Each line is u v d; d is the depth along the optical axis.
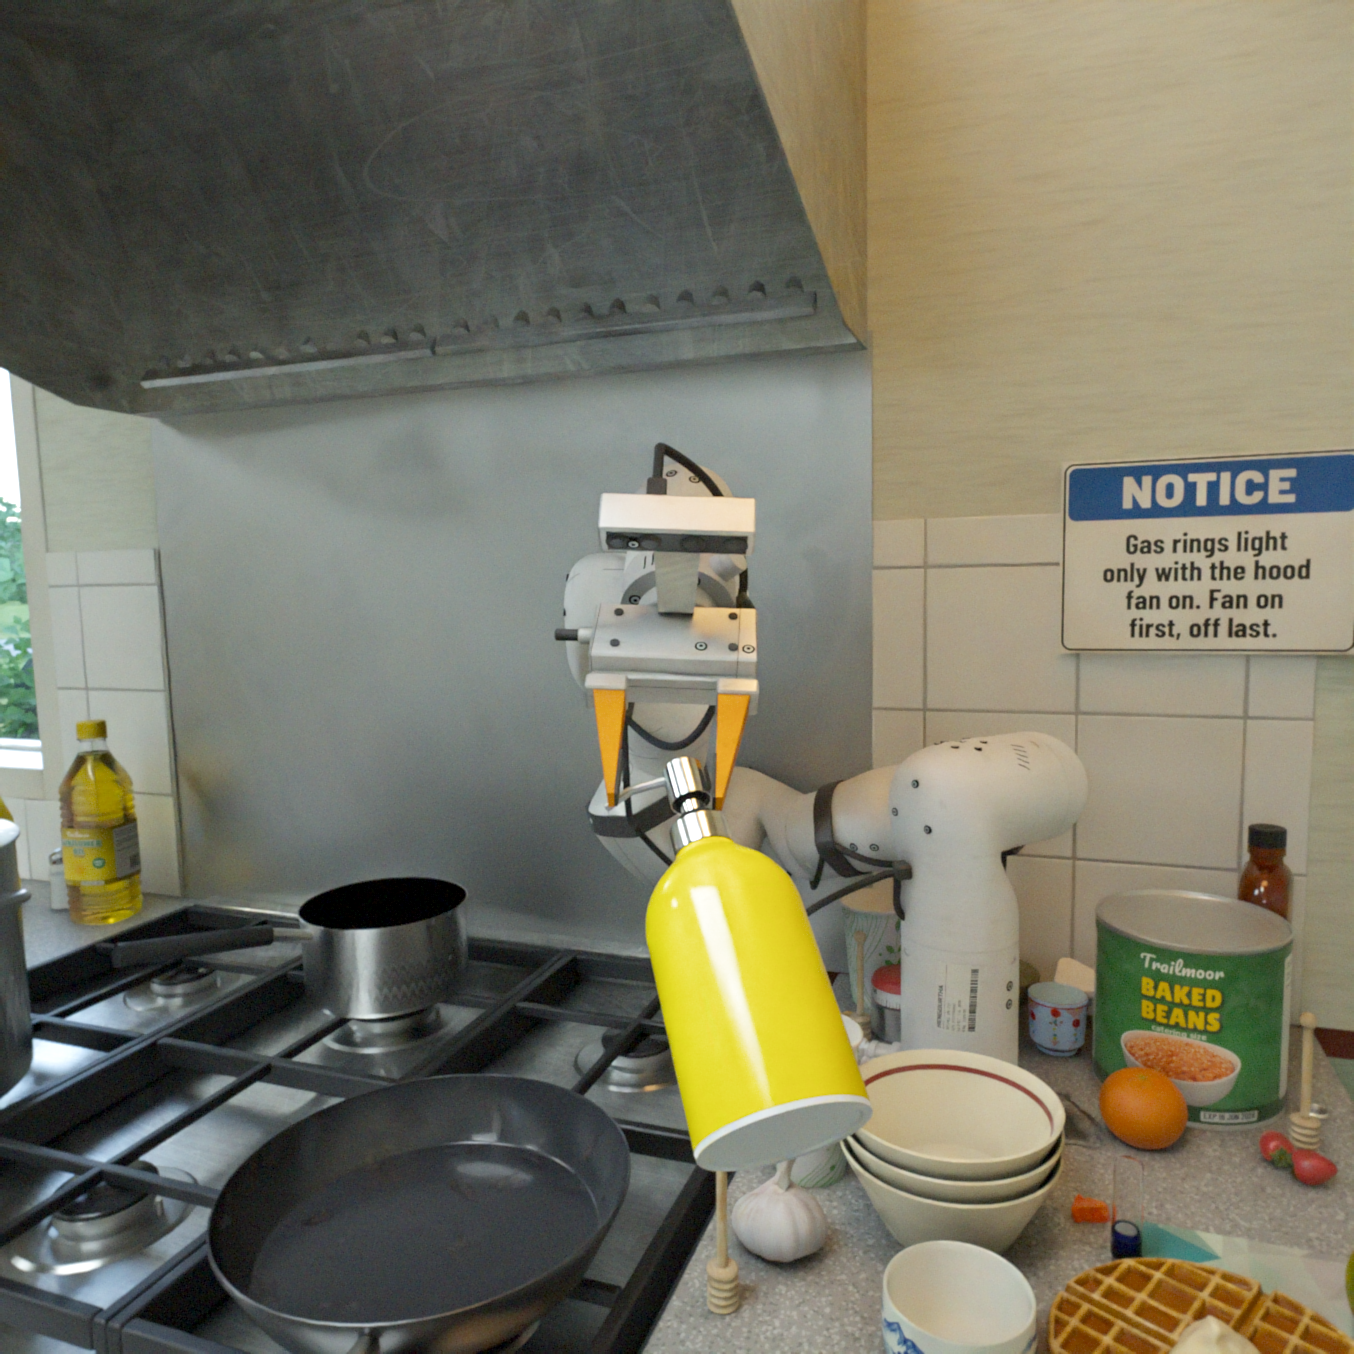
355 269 1.214
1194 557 0.962
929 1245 0.601
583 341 1.124
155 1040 0.986
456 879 1.306
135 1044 0.979
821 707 1.117
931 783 0.775
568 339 1.121
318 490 1.315
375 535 1.292
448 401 1.235
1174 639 0.975
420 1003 1.043
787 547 1.111
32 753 1.687
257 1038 1.078
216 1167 0.840
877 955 1.030
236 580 1.376
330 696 1.343
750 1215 0.658
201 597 1.400
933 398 1.044
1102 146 0.967
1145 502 0.971
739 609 0.619
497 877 1.284
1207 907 0.899
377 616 1.304
